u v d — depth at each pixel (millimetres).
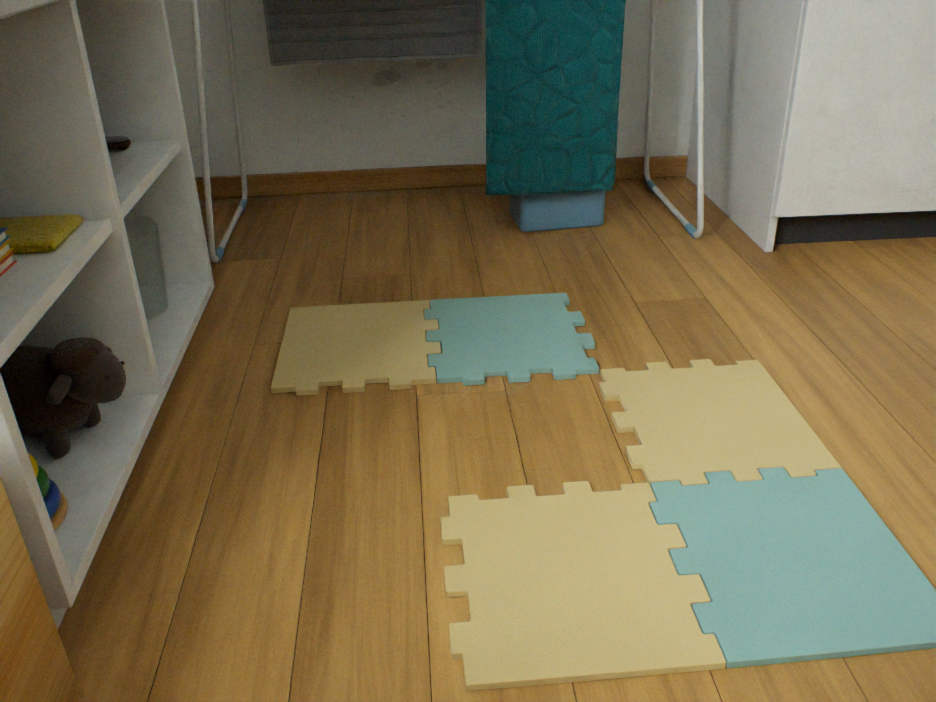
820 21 1542
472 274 1713
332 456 1168
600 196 1903
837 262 1729
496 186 1800
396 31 1880
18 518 783
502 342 1431
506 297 1589
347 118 2128
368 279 1703
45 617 779
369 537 1019
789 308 1545
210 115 2096
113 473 1013
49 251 948
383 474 1129
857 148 1668
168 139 1388
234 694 819
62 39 942
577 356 1382
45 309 847
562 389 1311
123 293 1098
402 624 895
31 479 774
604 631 867
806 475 1089
